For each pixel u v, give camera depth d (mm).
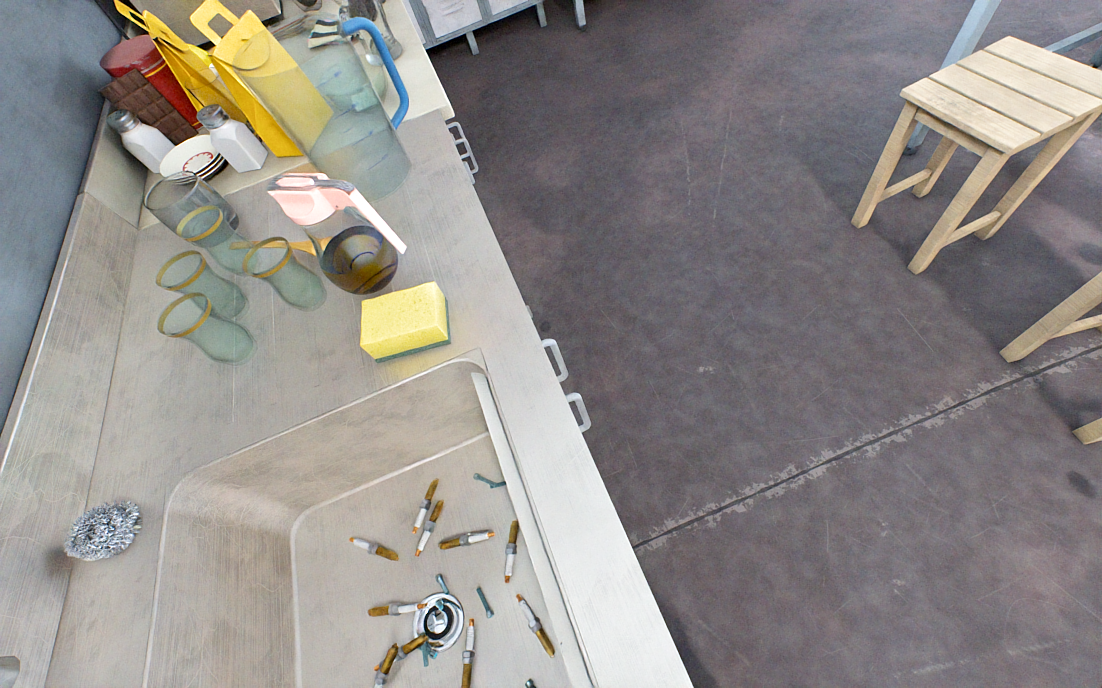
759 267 1572
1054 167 1545
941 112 1147
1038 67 1151
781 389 1353
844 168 1713
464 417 647
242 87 732
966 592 1048
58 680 445
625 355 1505
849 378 1330
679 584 1159
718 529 1204
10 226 614
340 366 566
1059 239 1418
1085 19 1840
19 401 523
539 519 432
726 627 1097
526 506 470
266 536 636
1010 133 1071
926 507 1140
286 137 787
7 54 732
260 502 625
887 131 1761
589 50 2427
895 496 1164
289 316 625
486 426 689
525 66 2468
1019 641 995
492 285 583
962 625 1022
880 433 1243
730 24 2298
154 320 673
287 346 599
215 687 485
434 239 644
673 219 1748
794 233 1613
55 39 841
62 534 503
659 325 1535
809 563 1129
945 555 1087
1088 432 1126
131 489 535
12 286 584
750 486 1240
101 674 440
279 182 497
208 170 805
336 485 672
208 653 492
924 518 1130
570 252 1764
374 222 514
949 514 1125
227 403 569
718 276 1585
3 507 468
